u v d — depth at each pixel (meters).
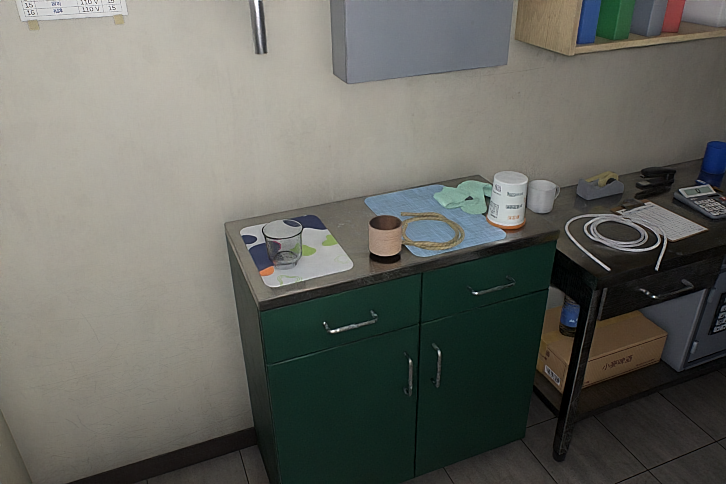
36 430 1.682
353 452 1.632
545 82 1.807
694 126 2.145
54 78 1.302
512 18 1.665
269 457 1.718
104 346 1.644
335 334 1.414
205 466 1.953
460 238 1.482
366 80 1.463
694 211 1.855
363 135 1.653
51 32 1.261
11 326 1.518
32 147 1.347
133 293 1.605
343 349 1.446
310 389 1.464
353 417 1.568
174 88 1.406
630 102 1.975
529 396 1.826
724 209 1.827
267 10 1.406
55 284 1.512
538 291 1.626
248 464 1.957
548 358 1.967
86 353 1.633
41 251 1.461
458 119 1.748
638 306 1.679
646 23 1.586
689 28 1.689
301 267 1.394
